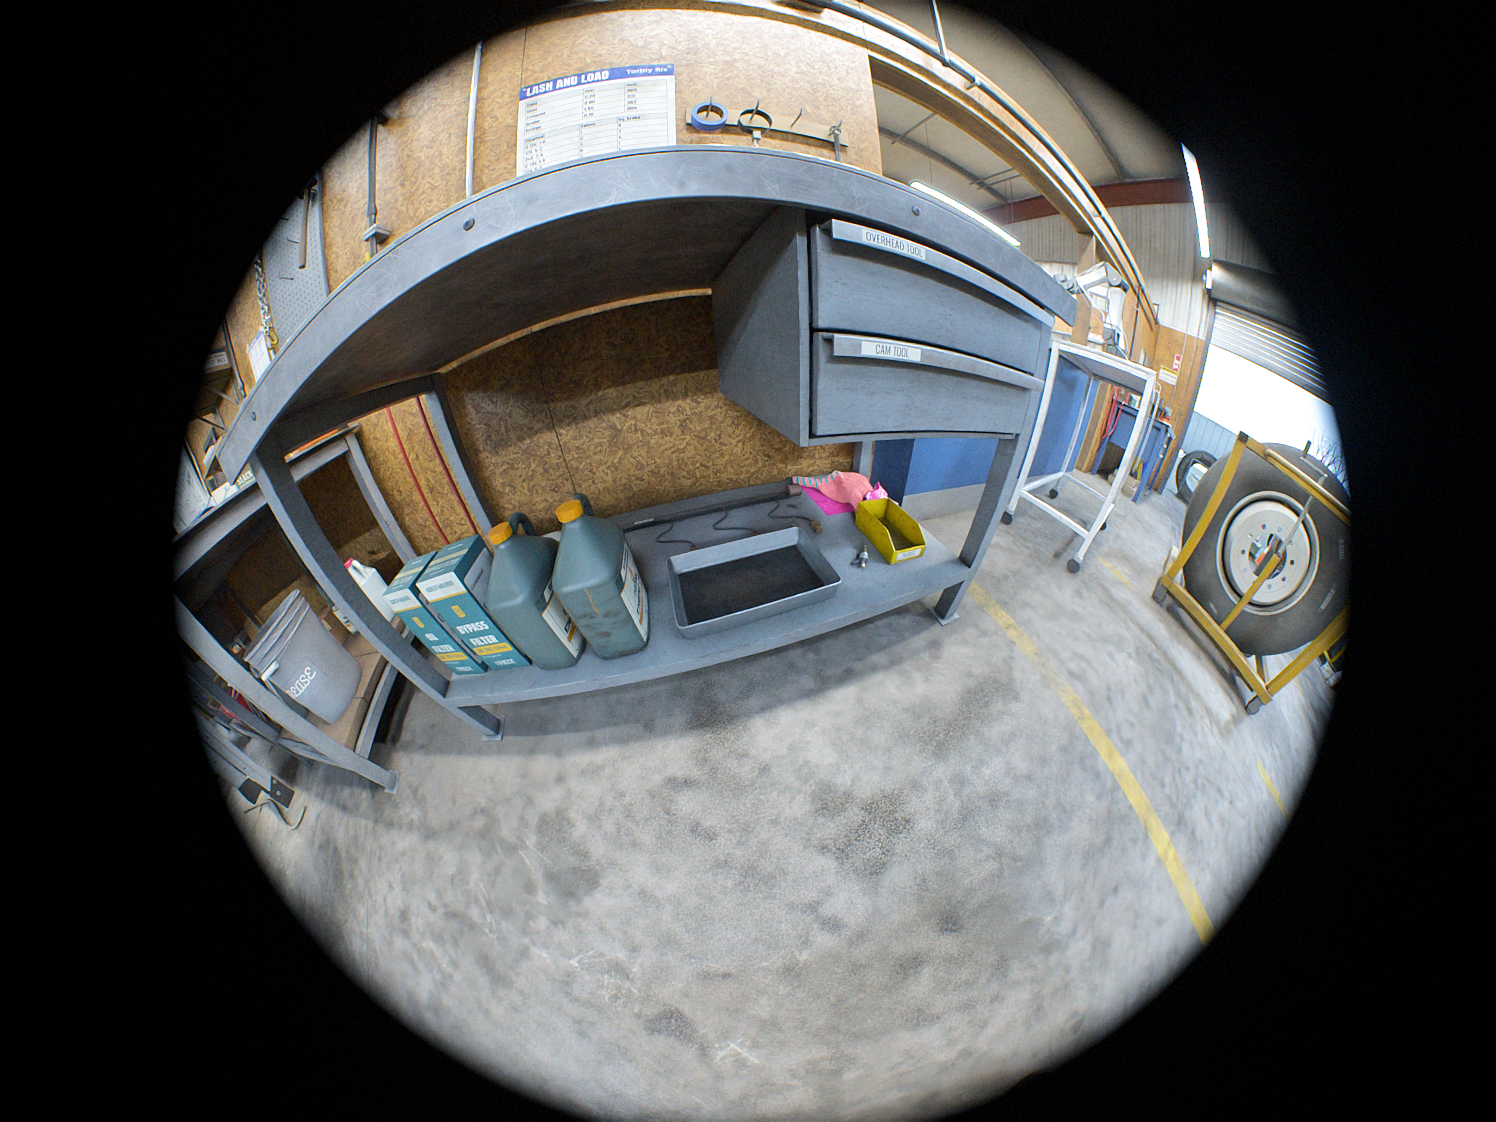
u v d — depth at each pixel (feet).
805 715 2.083
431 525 2.315
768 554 2.450
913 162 5.433
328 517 1.314
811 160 0.362
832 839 1.352
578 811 1.426
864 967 0.610
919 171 6.027
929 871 1.054
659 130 0.771
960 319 0.876
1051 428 3.789
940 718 1.916
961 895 0.852
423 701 1.806
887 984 0.475
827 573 2.140
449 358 1.372
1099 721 1.430
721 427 3.022
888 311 0.821
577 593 1.333
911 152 4.734
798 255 0.680
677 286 1.828
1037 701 1.806
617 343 2.160
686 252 1.104
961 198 7.221
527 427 2.294
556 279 0.972
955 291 0.787
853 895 1.032
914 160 5.258
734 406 2.918
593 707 2.116
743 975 0.628
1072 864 0.664
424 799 1.040
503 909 0.640
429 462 1.945
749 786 1.679
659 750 1.874
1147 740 1.026
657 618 1.976
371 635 0.815
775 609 1.897
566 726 1.955
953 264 0.645
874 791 1.574
